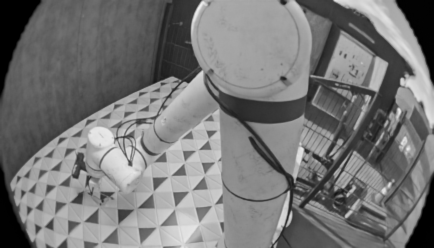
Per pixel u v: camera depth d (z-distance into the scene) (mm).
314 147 3024
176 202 885
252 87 185
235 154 256
